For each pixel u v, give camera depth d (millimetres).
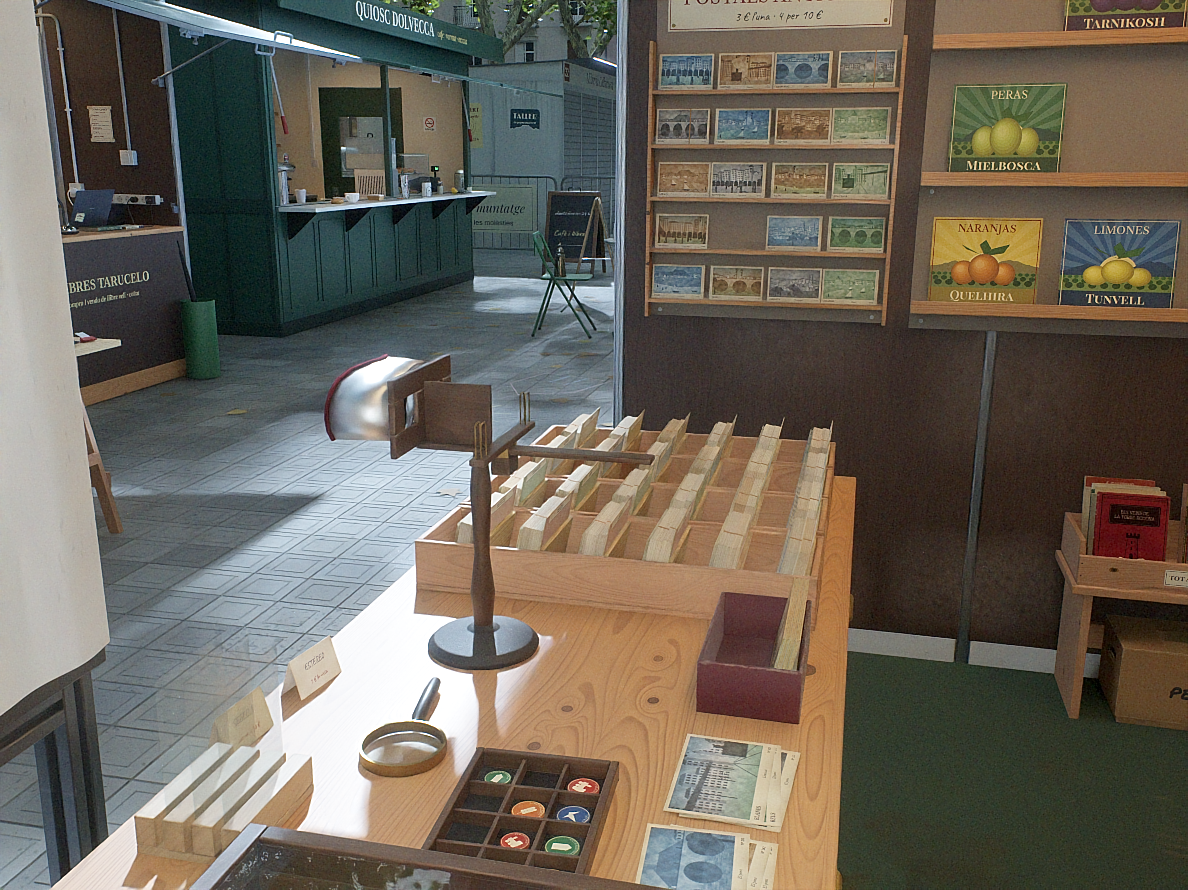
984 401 2923
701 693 1181
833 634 1383
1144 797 2478
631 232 3034
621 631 1386
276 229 8287
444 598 1485
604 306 10334
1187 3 2573
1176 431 2831
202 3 7961
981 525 3004
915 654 3134
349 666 1288
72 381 998
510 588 1482
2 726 951
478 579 1310
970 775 2552
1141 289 2737
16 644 950
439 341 8350
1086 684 2997
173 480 4784
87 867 931
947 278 2838
